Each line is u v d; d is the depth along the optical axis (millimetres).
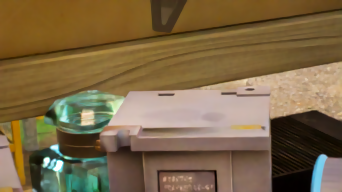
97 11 643
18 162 3127
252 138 369
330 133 580
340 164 449
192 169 386
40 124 3949
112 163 395
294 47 714
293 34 711
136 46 646
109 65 638
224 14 696
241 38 687
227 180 386
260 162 385
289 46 711
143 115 410
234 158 386
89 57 629
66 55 623
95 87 637
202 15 686
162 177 390
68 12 632
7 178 333
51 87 620
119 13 651
